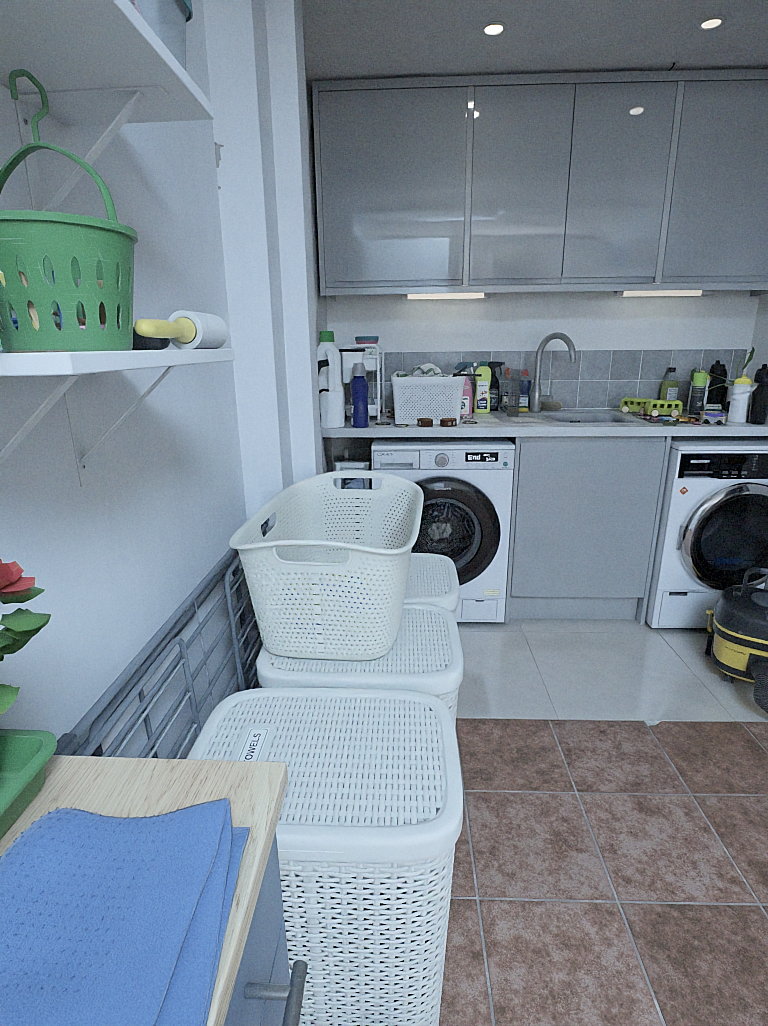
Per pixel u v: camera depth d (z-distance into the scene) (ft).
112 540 2.959
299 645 3.682
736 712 6.169
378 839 2.368
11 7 1.621
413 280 7.730
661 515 7.634
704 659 7.221
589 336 8.934
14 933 1.063
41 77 2.053
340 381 7.552
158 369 3.509
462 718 6.158
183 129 3.872
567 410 9.083
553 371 9.101
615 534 7.739
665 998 3.457
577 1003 3.444
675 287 7.559
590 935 3.850
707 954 3.706
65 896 1.146
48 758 1.468
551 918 3.974
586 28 5.973
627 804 4.961
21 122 2.212
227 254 4.754
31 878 1.169
